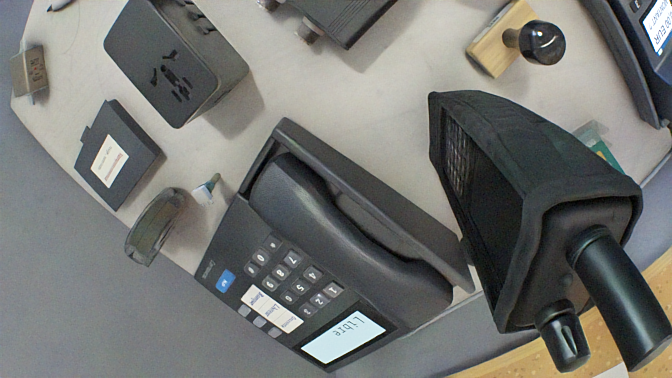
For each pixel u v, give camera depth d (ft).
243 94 0.668
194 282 1.142
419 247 0.651
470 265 0.938
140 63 0.456
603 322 0.610
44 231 0.712
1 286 0.477
